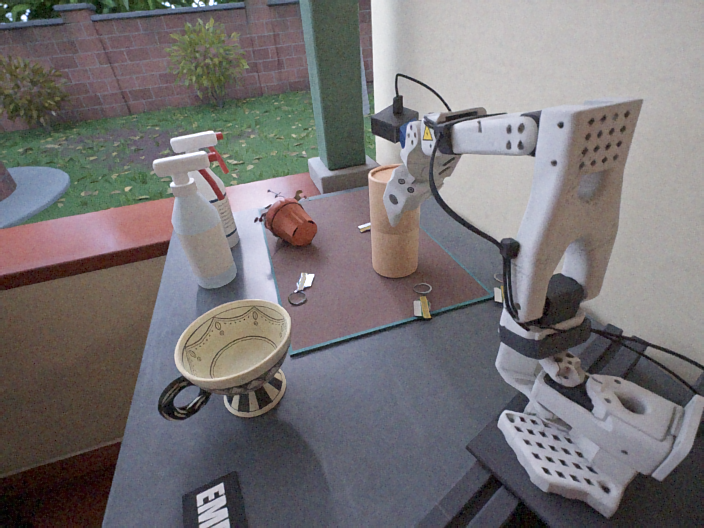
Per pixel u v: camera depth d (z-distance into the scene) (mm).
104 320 888
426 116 311
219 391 318
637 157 369
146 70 6647
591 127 184
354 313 490
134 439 366
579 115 178
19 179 3735
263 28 6770
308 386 402
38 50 6061
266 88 7342
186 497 313
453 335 446
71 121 6733
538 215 211
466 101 621
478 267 559
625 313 424
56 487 1128
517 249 227
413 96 801
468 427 346
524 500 253
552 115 189
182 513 305
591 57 391
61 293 818
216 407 389
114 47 6333
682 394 356
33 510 1077
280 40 7015
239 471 330
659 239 367
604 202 212
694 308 351
